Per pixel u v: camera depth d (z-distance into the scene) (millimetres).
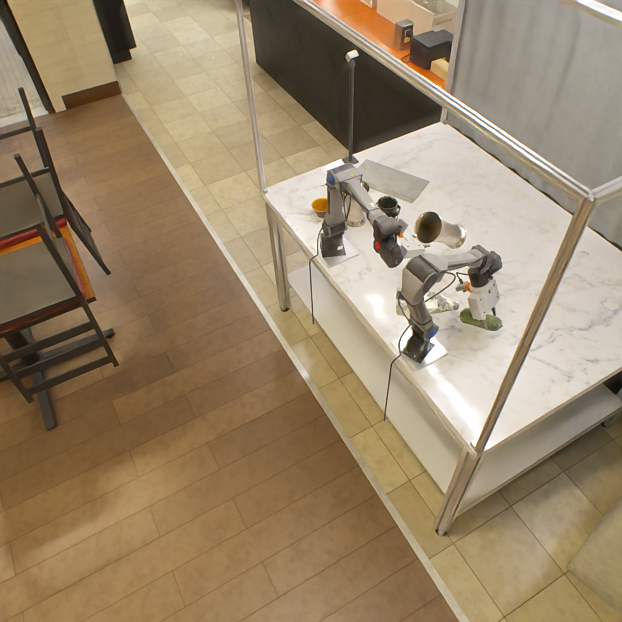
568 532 2258
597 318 1931
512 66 2263
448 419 1701
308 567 2210
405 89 3107
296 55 4173
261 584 2176
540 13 2033
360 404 2679
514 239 2202
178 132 4286
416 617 2082
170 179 3901
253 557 2243
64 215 2439
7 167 4071
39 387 2294
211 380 2801
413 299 1564
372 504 2363
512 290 2029
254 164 3978
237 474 2473
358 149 3890
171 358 2899
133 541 2302
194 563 2237
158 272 3311
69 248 2336
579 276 2061
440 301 1960
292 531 2303
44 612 2142
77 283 2153
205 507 2383
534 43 2108
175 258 3383
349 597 2134
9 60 5189
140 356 2915
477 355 1850
